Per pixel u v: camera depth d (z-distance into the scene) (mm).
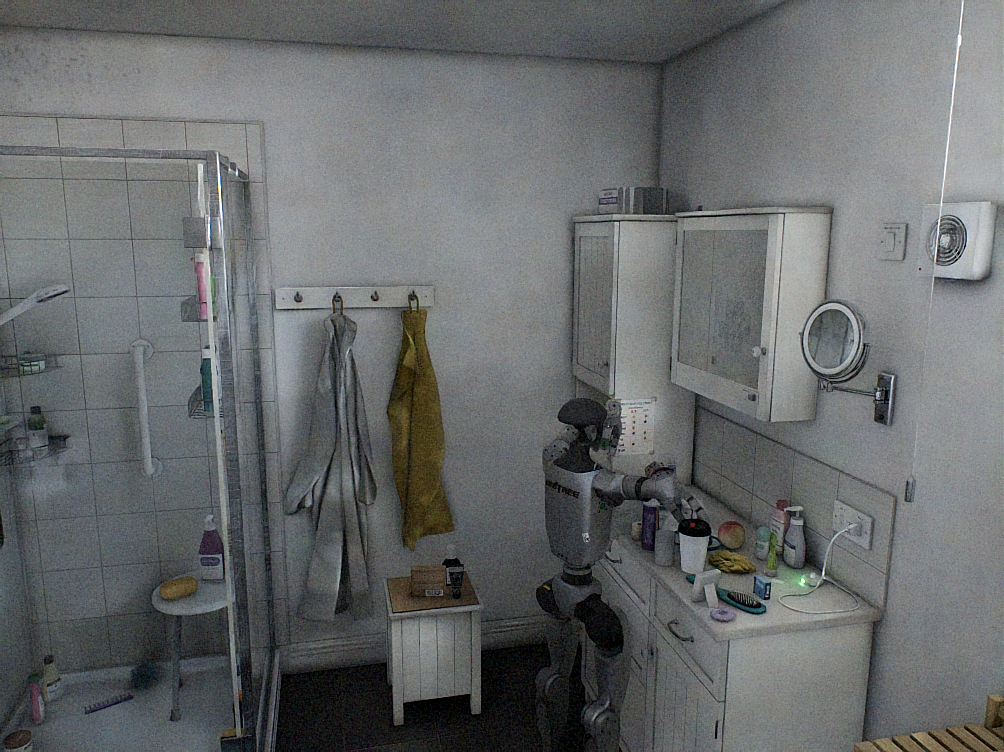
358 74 2775
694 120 2789
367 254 2899
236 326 2247
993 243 1568
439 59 2830
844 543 2050
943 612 1736
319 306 2875
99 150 1841
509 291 3052
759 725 1912
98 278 2693
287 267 2840
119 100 2615
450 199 2932
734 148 2529
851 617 1901
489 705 2915
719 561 2162
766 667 1884
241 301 2411
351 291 2892
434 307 2994
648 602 2265
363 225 2876
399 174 2872
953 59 1648
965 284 1641
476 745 2687
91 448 2790
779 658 1888
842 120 2004
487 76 2881
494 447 3158
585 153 3021
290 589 3068
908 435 1819
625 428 2784
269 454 2943
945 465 1714
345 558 2976
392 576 3158
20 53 2524
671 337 2761
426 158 2884
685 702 2065
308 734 2743
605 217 2682
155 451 2844
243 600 2120
